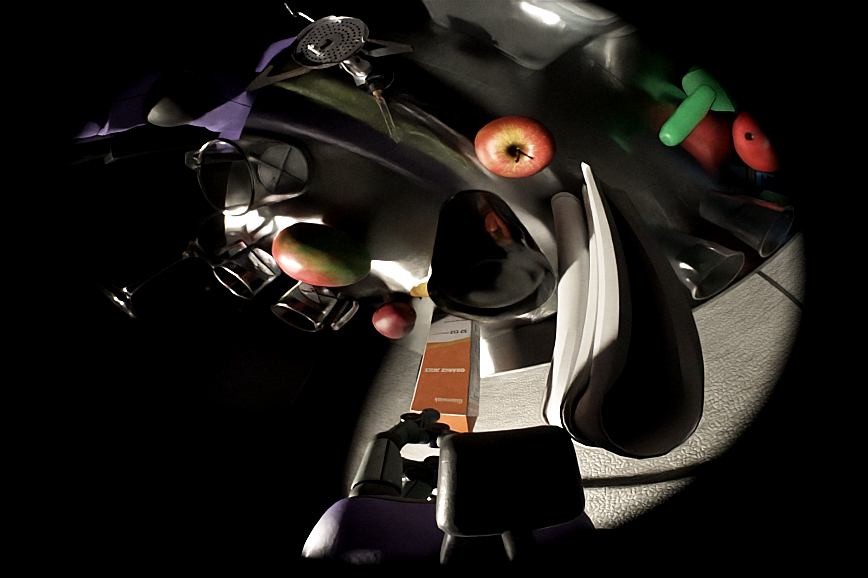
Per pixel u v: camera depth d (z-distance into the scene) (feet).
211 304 3.902
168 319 2.763
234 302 3.770
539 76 0.242
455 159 0.498
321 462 1.229
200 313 3.530
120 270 2.098
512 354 0.957
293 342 4.898
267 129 0.449
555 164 0.440
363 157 0.529
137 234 2.339
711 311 0.302
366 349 3.222
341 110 0.405
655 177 0.345
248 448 1.922
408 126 0.437
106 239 1.759
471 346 0.797
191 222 4.326
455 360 0.753
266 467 1.550
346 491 0.627
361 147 0.502
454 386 0.635
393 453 0.183
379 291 1.017
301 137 0.480
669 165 0.291
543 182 0.493
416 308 1.076
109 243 1.838
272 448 2.157
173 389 1.847
